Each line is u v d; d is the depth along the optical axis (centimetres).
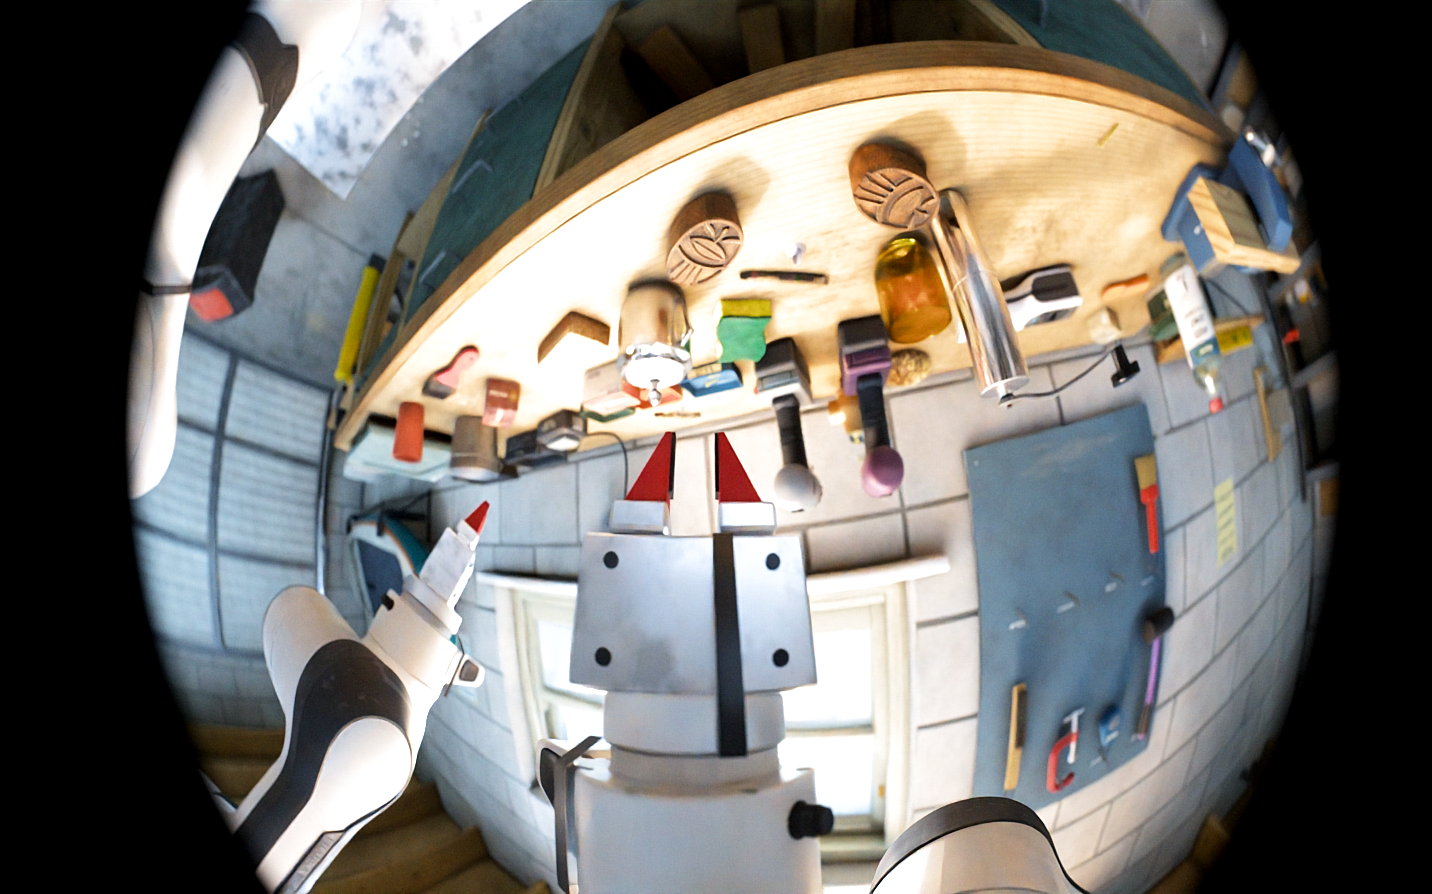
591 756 10.9
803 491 49.0
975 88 16.1
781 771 9.1
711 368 57.3
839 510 74.1
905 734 65.0
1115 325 40.6
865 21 51.9
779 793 7.2
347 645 10.3
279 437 116.6
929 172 24.7
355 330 93.7
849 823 68.7
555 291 35.8
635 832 5.9
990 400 66.0
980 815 8.2
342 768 5.5
